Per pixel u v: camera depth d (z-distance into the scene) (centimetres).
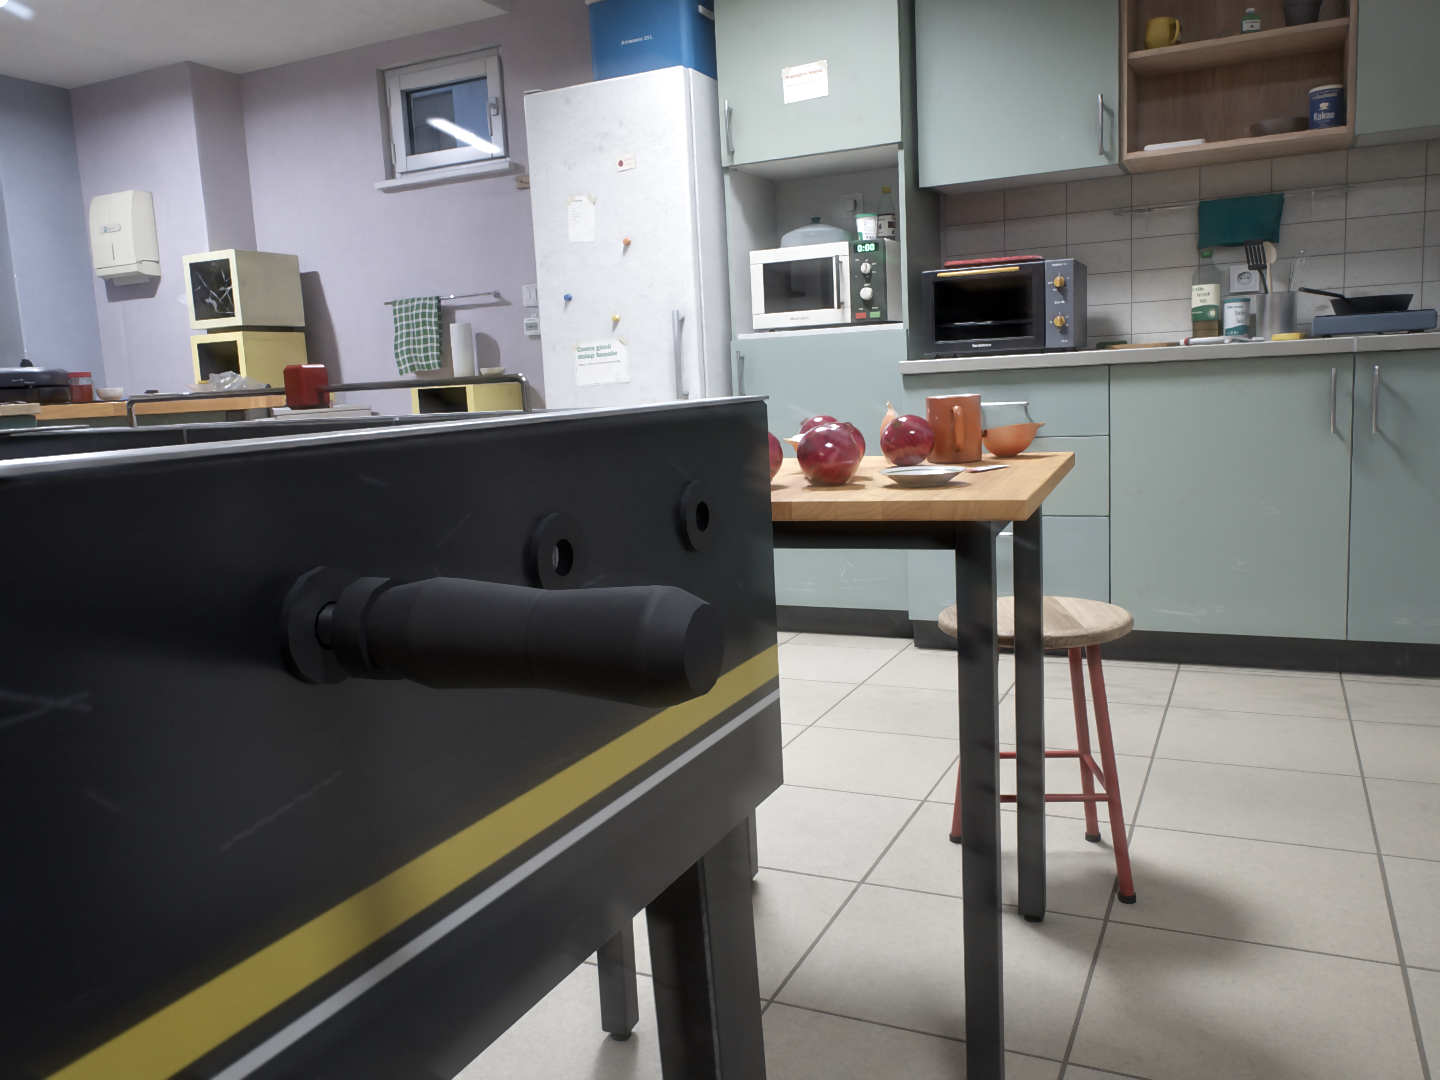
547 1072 148.2
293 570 37.2
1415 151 328.6
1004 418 334.4
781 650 368.2
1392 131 311.6
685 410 62.3
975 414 164.6
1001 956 134.7
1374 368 288.5
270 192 518.3
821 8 352.2
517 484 48.2
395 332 491.0
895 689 316.6
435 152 478.8
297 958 37.6
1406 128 301.9
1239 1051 145.1
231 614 35.0
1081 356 320.1
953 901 189.6
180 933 33.5
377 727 40.8
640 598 31.9
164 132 503.8
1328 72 333.7
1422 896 183.0
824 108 356.5
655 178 363.4
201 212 501.3
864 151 360.1
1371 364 292.3
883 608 372.8
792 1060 148.0
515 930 48.6
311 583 37.4
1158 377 314.6
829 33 352.3
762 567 71.8
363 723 40.2
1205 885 190.7
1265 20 338.6
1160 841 208.8
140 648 32.2
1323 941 170.8
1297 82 337.4
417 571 42.6
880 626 380.6
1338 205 338.8
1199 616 319.3
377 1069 41.1
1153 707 288.4
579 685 32.7
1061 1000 158.7
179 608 33.3
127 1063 32.0
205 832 34.3
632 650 31.2
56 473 30.1
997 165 348.1
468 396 447.0
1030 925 180.2
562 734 51.6
